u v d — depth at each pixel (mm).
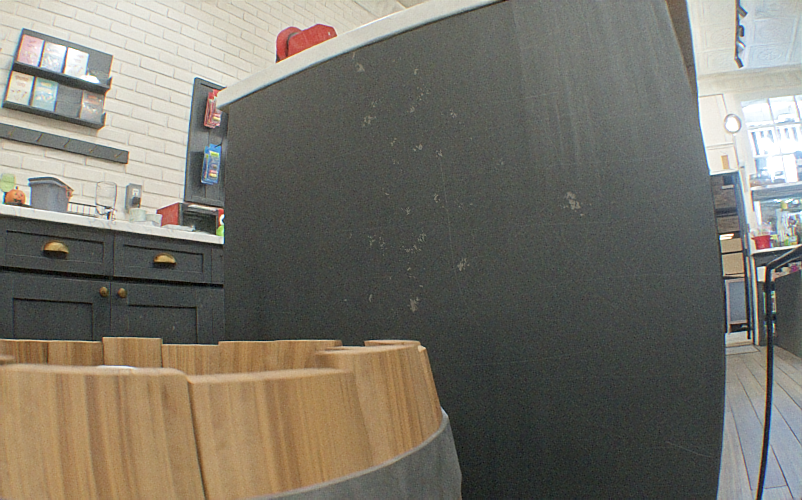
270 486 129
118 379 114
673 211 383
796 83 4556
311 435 144
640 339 390
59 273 1528
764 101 5027
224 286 673
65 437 102
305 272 593
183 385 123
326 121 598
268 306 622
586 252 424
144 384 118
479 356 469
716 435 342
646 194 398
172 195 2297
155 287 1673
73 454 101
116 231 1561
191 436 120
